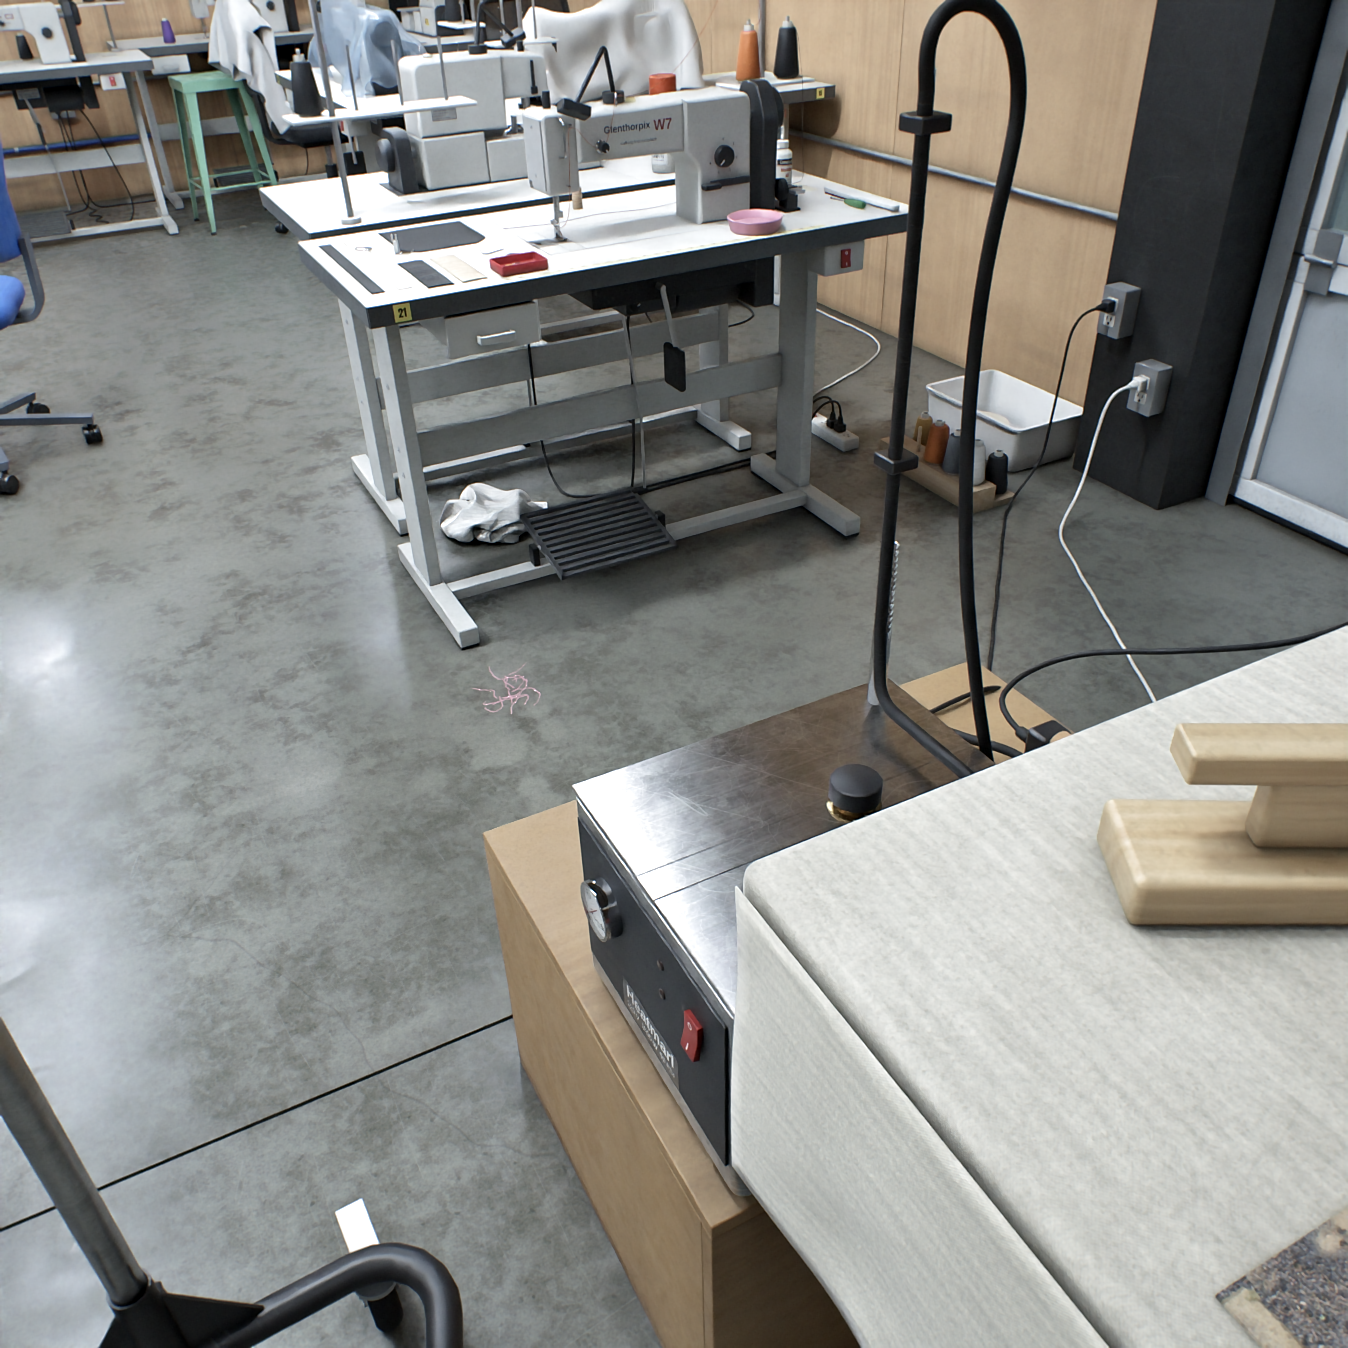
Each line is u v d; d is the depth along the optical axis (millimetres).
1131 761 760
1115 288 2761
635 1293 1350
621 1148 1186
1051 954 629
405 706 2335
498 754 2195
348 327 2793
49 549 2964
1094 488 3027
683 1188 1005
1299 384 2688
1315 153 2447
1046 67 3125
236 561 2872
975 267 3594
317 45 2309
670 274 2227
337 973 1766
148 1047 1666
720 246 2246
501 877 1345
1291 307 2629
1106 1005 600
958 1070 571
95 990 1757
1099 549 2758
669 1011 963
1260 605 2527
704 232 2330
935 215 3687
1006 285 3497
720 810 1009
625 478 3184
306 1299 1196
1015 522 2887
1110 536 2809
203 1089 1604
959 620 2522
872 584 2663
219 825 2058
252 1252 1409
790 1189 763
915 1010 602
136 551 2937
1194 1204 510
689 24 3780
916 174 836
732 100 2278
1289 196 2526
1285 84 2393
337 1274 1213
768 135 2346
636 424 3376
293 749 2232
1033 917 651
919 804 733
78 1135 1552
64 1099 1600
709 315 3166
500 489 3156
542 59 2714
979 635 2470
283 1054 1647
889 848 701
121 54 5468
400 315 2030
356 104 2440
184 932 1849
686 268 2236
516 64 2693
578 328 4269
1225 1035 582
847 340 4051
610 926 1011
